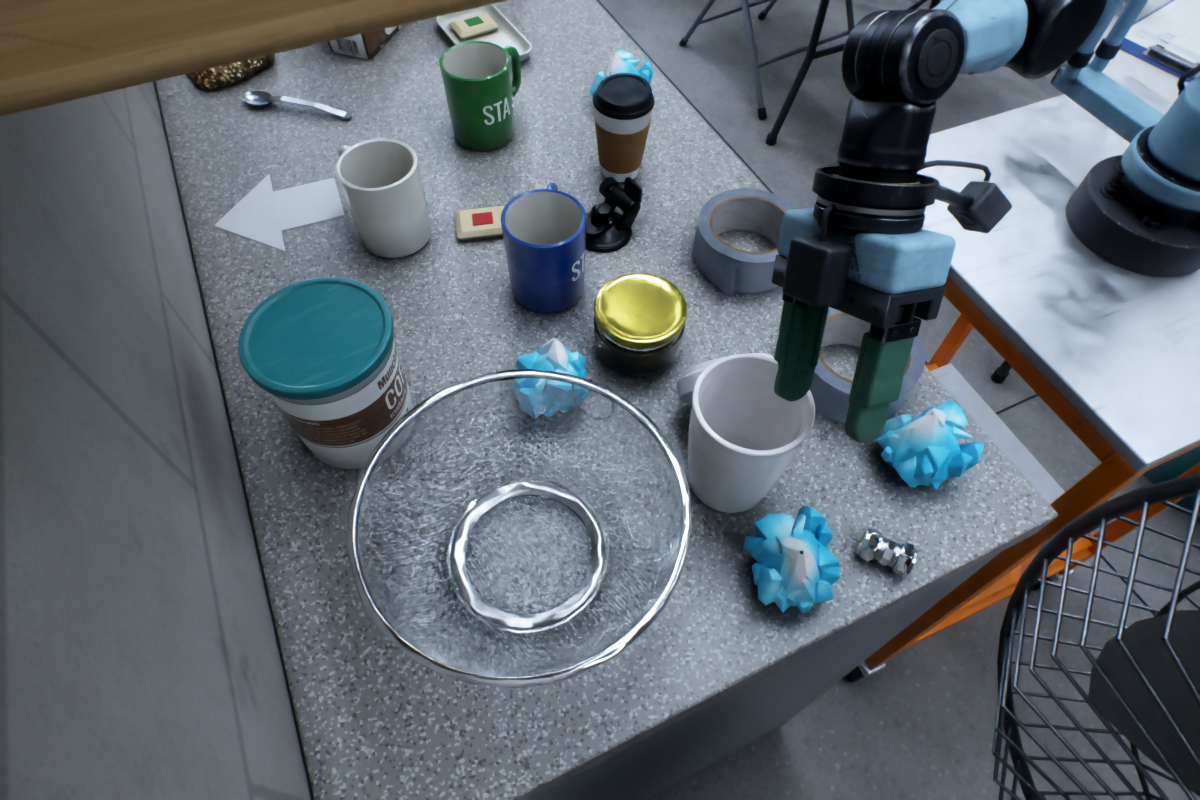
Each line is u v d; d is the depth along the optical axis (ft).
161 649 1.164
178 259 2.321
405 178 2.287
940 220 2.797
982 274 2.637
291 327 1.803
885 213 1.330
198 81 3.038
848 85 1.357
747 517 1.978
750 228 2.603
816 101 8.078
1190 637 0.974
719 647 1.781
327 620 1.810
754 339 2.331
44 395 1.102
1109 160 2.776
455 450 2.090
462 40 3.281
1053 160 3.007
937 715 4.476
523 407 2.099
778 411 1.879
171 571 1.322
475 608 1.772
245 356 1.743
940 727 4.437
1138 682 1.127
